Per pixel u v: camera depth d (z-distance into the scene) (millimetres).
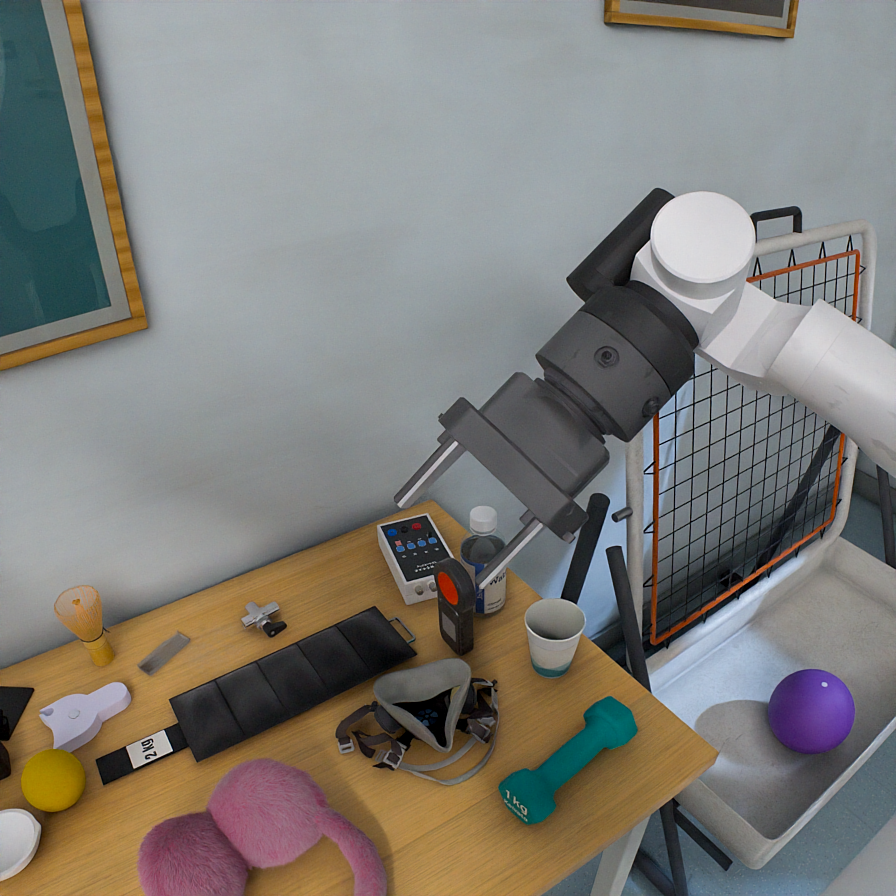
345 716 802
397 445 1097
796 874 1258
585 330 439
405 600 958
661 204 463
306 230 848
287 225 830
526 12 865
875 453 408
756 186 1315
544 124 970
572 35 921
